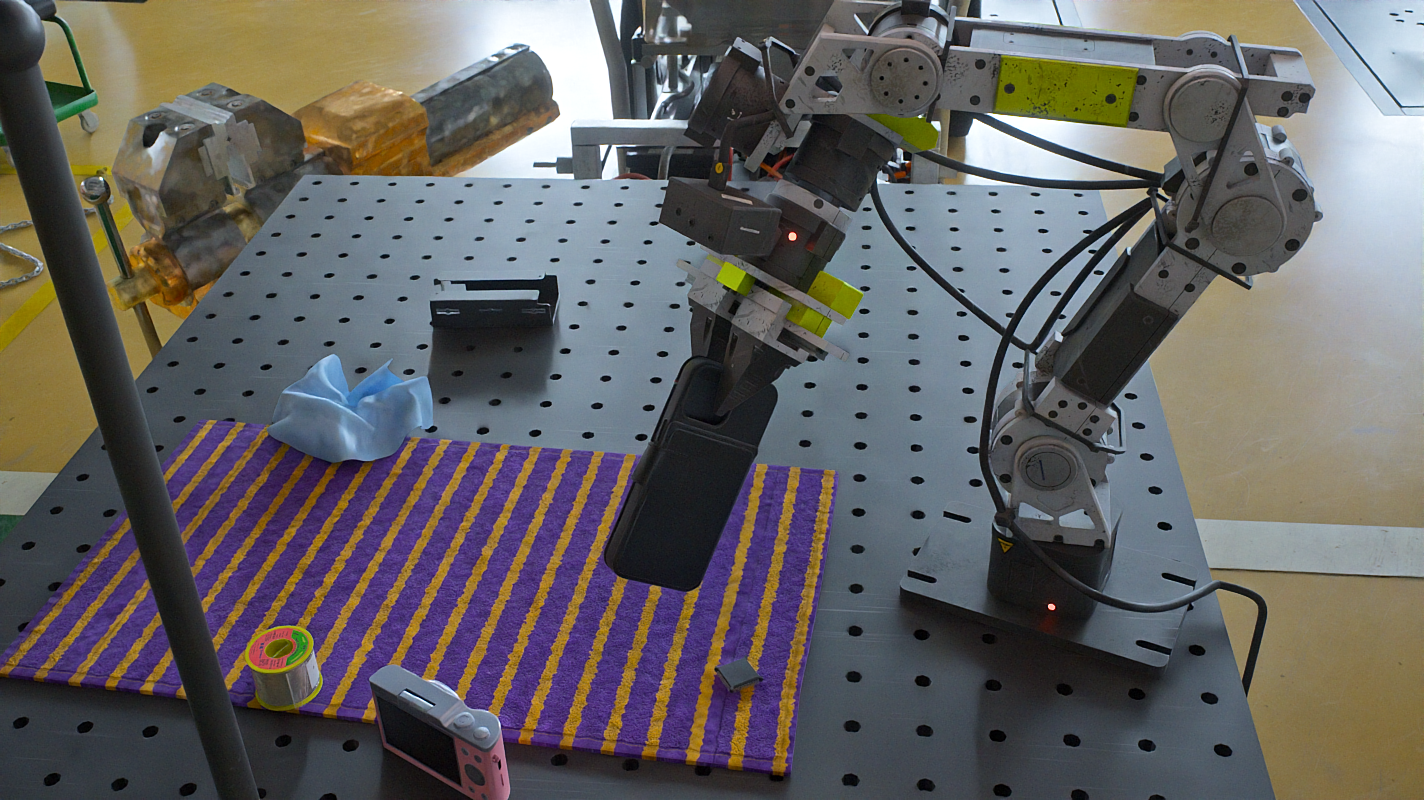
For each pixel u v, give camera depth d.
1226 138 0.861
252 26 4.932
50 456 2.752
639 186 1.807
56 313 3.239
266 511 1.255
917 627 1.100
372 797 0.981
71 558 1.218
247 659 1.039
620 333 1.498
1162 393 2.770
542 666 1.076
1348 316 2.984
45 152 0.501
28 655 1.111
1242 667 2.139
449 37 4.744
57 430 2.829
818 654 1.080
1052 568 1.045
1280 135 0.907
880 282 1.567
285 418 1.304
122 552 1.215
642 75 2.952
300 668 1.038
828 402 1.371
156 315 3.210
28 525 1.260
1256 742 0.988
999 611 1.097
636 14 3.655
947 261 1.602
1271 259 0.908
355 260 1.667
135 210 2.802
